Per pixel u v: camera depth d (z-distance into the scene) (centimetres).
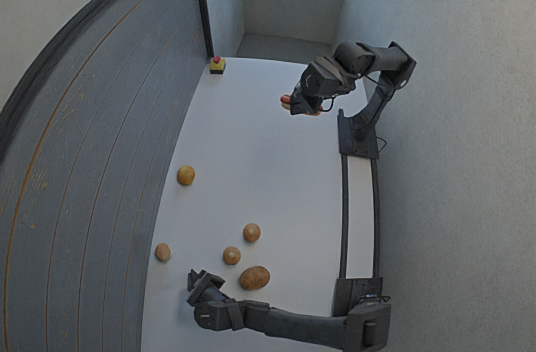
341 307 64.7
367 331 31.0
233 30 185.3
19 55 18.4
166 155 82.3
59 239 29.2
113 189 49.7
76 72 29.7
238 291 69.0
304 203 82.4
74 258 33.2
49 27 23.3
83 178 37.4
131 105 53.4
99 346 34.6
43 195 25.4
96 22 30.2
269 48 225.3
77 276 33.3
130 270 57.6
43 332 18.6
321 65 43.4
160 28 57.4
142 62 53.6
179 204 80.4
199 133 92.9
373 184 85.4
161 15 55.2
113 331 42.8
